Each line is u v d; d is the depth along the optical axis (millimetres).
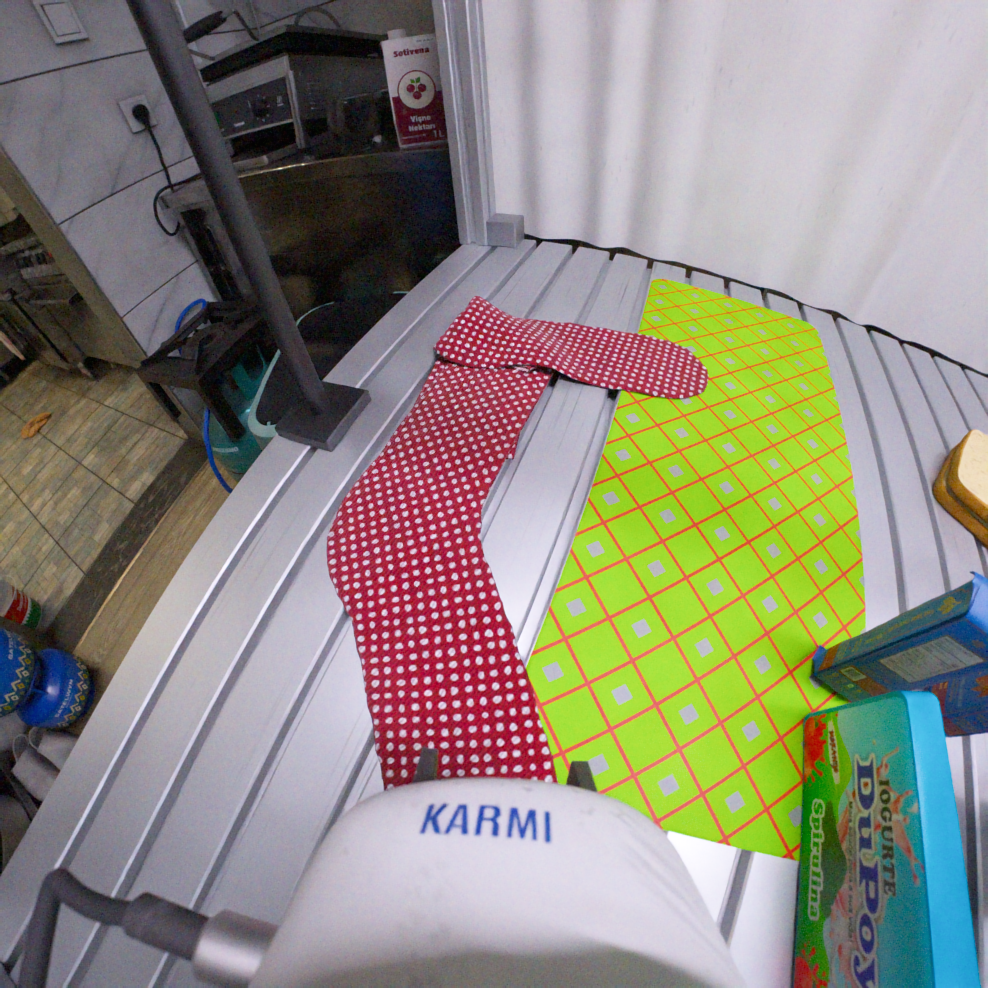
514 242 475
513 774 179
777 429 290
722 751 176
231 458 1045
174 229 918
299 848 162
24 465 1529
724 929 132
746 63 245
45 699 729
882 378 326
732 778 168
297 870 156
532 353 329
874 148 244
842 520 241
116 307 858
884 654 137
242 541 269
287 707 205
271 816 171
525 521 262
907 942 74
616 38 269
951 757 148
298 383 284
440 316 396
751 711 185
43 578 1130
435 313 400
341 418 307
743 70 251
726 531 246
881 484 267
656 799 168
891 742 113
